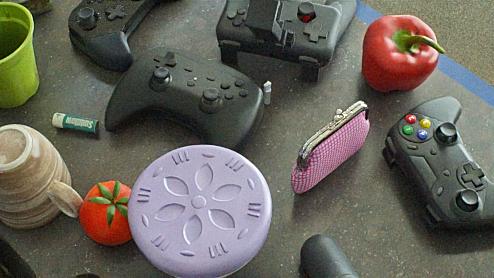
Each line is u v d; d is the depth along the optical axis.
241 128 0.573
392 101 0.643
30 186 0.521
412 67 0.592
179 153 0.522
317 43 0.633
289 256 0.544
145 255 0.479
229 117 0.576
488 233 0.553
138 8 0.679
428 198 0.539
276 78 0.662
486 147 0.609
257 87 0.602
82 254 0.545
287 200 0.577
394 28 0.611
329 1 0.680
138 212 0.492
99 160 0.604
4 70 0.583
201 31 0.704
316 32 0.638
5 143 0.523
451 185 0.540
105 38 0.654
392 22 0.612
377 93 0.650
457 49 1.946
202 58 0.625
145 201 0.498
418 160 0.558
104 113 0.637
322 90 0.652
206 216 0.490
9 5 0.615
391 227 0.559
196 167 0.517
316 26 0.642
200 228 0.486
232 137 0.568
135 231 0.484
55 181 0.542
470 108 0.638
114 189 0.534
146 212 0.492
